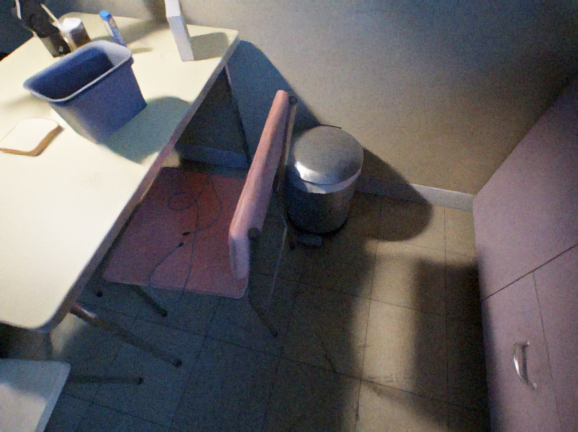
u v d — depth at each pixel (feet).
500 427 2.927
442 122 3.736
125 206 2.042
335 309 4.050
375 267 4.373
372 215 4.863
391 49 3.178
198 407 3.458
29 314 1.647
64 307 1.707
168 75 2.861
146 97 2.681
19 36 4.245
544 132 3.195
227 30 3.315
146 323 3.976
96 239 1.898
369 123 4.012
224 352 3.773
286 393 3.525
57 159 2.279
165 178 3.376
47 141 2.366
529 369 2.704
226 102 4.313
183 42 2.840
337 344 3.811
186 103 2.629
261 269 4.375
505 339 3.129
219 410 3.441
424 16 2.862
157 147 2.338
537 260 2.894
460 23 2.838
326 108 3.983
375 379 3.594
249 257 1.915
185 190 3.268
